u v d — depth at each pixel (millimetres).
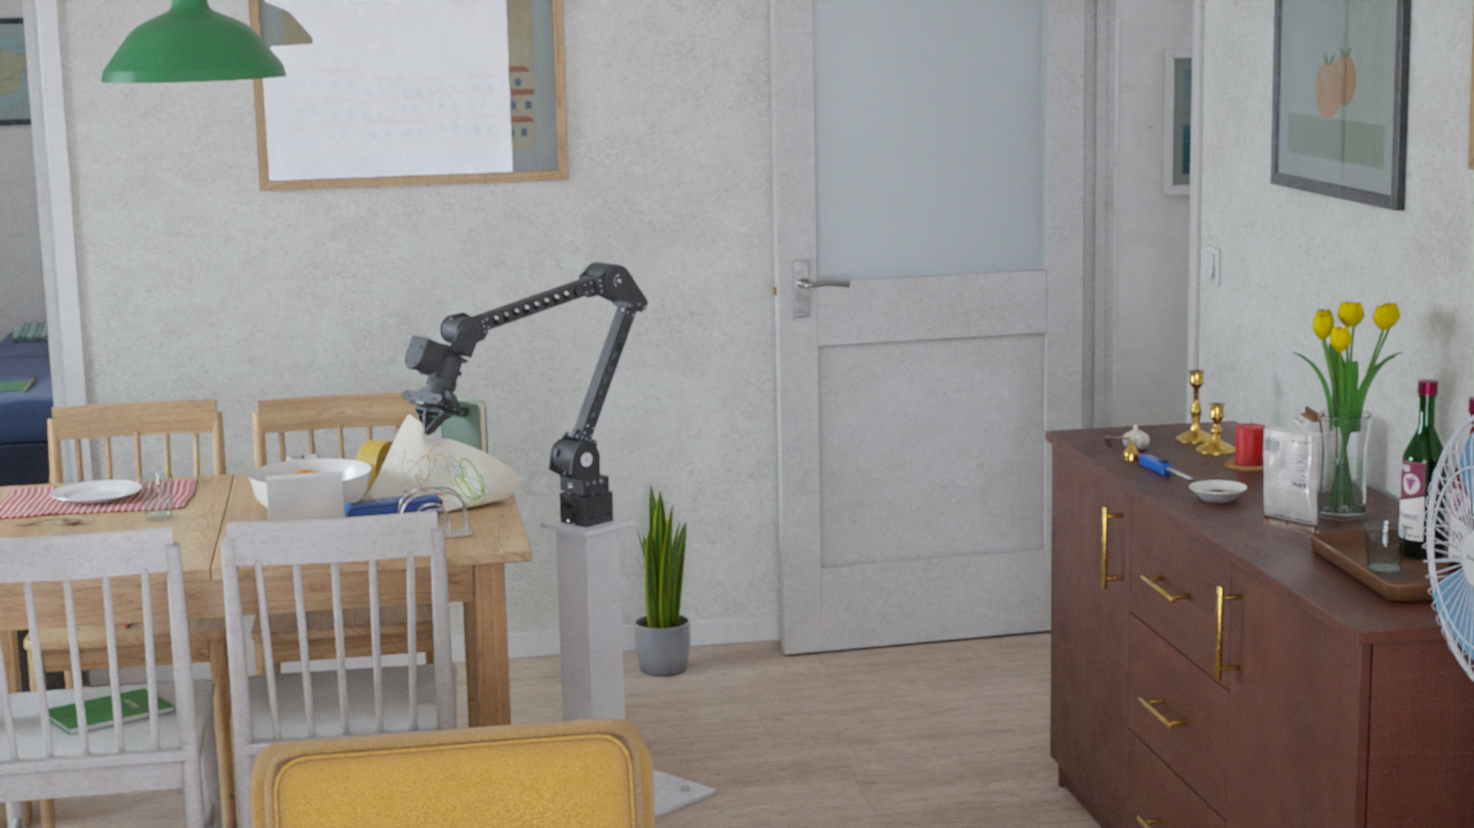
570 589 4953
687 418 6112
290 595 4285
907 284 5990
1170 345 6303
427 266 5920
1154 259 6249
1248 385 4982
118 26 5679
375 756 2912
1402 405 4233
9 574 3916
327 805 2871
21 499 4790
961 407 6104
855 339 5984
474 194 5906
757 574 6227
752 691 5817
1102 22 6015
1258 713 3833
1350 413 4051
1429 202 4080
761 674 5957
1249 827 3900
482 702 4376
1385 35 4196
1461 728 3466
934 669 5968
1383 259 4280
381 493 4658
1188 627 4150
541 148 5902
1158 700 4301
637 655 5993
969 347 6078
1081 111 6016
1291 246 4708
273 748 3043
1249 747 3882
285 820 2883
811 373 5972
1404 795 3471
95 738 4154
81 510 4673
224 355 5876
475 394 6004
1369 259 4341
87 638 4803
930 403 6081
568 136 5918
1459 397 4006
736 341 6095
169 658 4854
